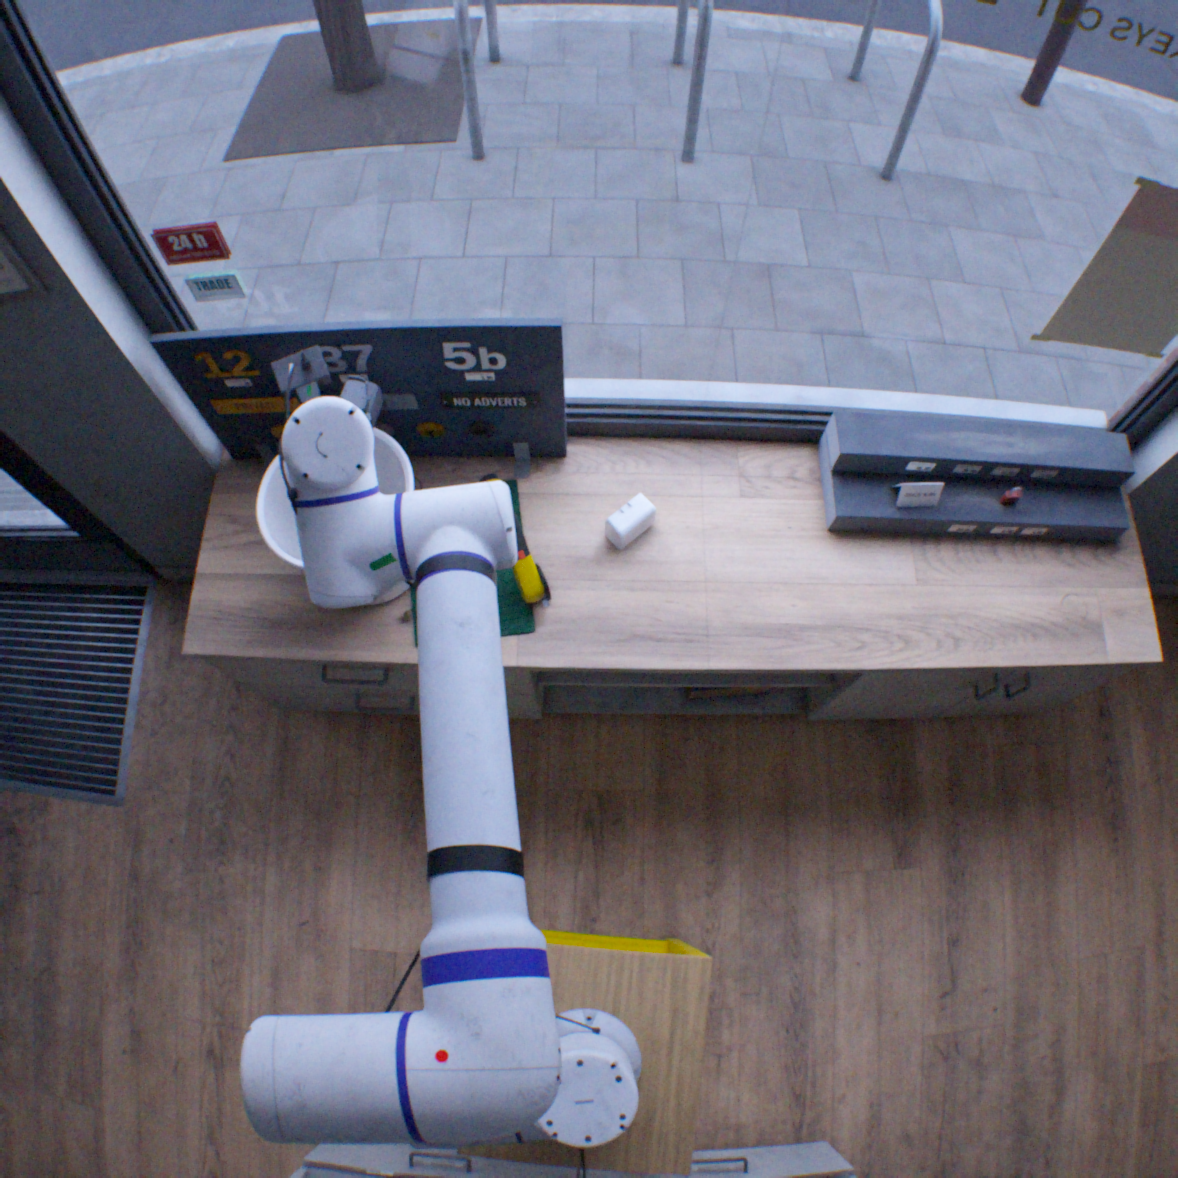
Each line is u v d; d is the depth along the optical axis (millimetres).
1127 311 1231
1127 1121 1660
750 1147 1706
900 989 1852
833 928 1917
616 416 1639
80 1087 1691
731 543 1599
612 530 1541
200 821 1996
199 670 2151
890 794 2044
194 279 1234
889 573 1578
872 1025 1819
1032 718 2115
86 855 1943
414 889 1951
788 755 2085
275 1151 1672
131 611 2206
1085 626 1538
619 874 1973
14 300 1060
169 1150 1647
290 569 1572
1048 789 2039
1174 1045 1735
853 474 1580
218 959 1861
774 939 1910
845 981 1865
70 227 1026
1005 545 1604
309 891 1940
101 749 2052
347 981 1857
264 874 1951
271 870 1956
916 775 2062
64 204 999
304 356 963
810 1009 1840
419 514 881
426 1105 556
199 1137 1670
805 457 1672
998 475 1568
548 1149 1230
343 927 1909
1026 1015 1808
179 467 1626
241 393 1427
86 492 1727
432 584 845
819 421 1631
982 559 1592
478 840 694
